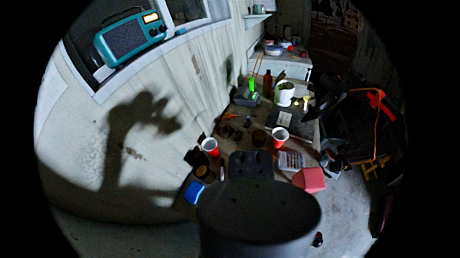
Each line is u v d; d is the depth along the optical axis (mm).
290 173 502
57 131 106
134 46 241
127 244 197
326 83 314
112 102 221
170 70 354
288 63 871
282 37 1293
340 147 933
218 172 586
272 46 956
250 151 120
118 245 168
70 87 118
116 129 247
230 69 758
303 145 565
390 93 699
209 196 54
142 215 359
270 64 958
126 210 294
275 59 914
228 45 645
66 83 105
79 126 158
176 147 478
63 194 109
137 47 251
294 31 1313
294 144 582
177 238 401
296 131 591
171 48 319
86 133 176
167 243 324
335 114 1380
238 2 581
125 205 291
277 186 65
